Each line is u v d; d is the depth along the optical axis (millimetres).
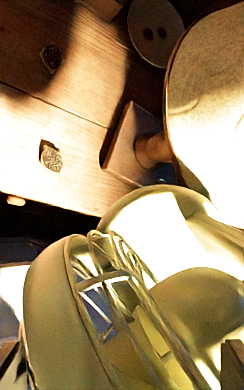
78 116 537
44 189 506
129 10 568
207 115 288
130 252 188
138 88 598
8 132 478
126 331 109
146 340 156
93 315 631
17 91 485
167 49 628
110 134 567
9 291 550
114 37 572
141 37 596
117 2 513
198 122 295
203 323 146
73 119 532
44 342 112
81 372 101
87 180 544
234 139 276
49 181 510
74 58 533
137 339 161
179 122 310
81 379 100
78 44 537
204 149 299
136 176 564
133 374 156
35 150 499
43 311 120
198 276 166
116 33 575
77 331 110
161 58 620
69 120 528
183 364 106
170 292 164
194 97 296
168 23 629
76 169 534
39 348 111
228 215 343
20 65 488
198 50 302
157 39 615
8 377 105
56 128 516
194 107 296
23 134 490
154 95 617
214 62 283
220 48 283
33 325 119
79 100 537
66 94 525
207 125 289
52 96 513
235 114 269
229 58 272
